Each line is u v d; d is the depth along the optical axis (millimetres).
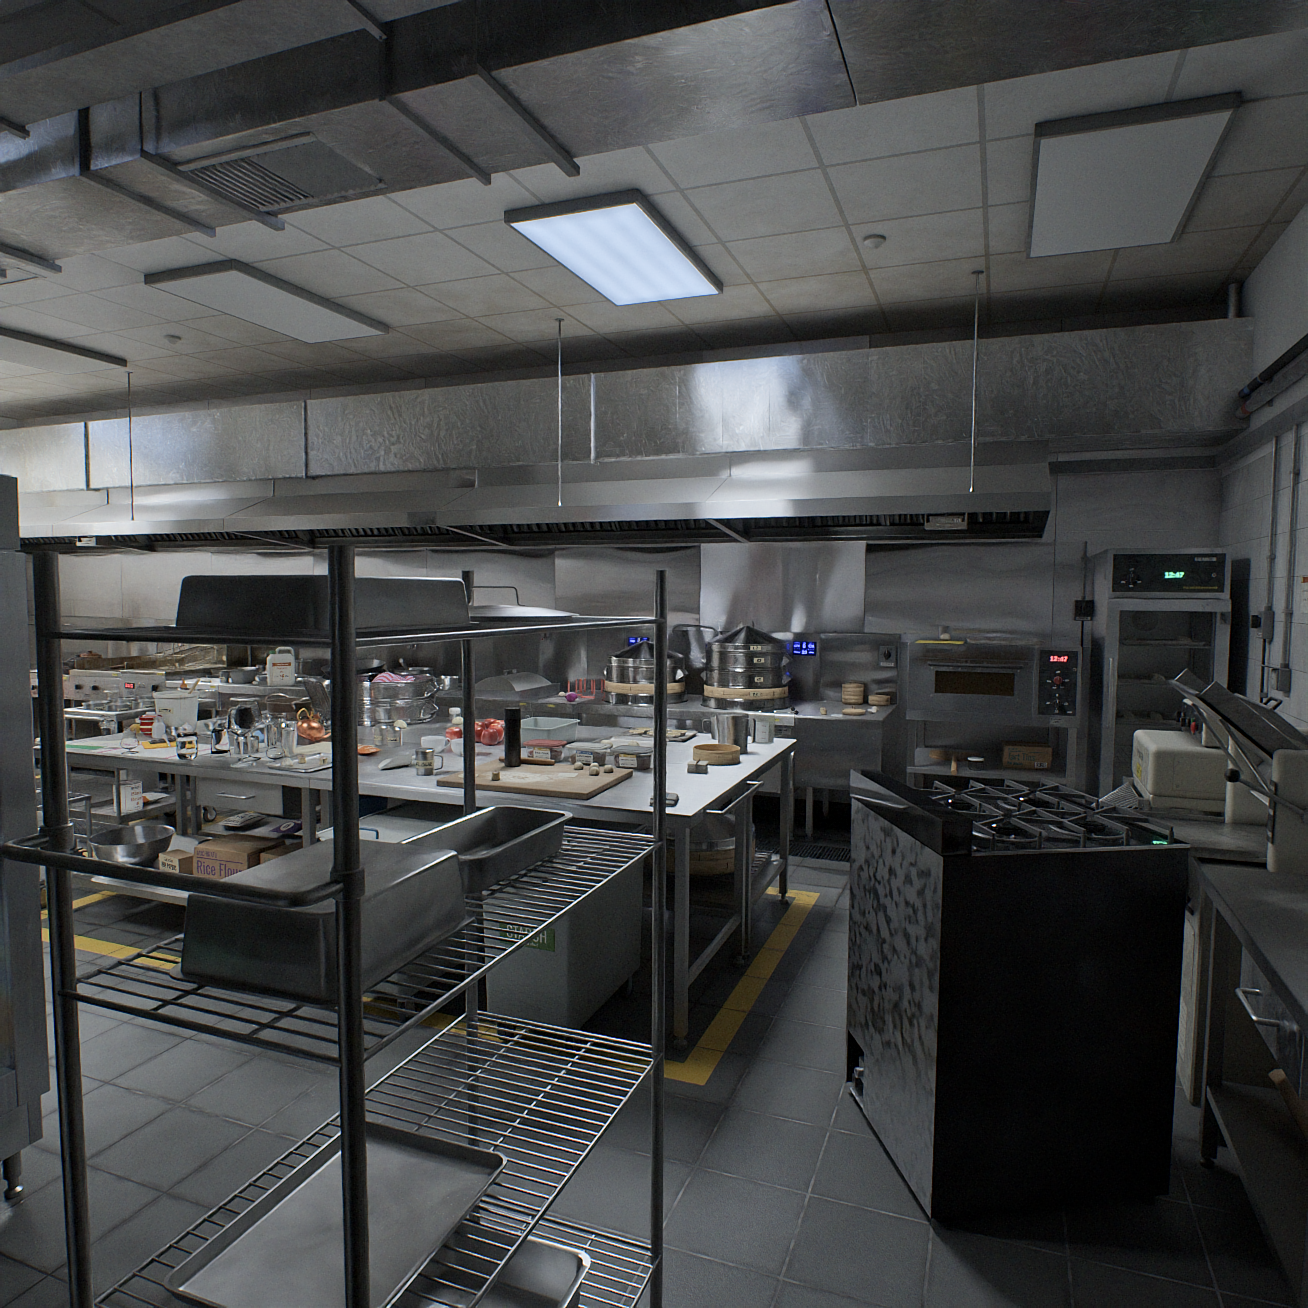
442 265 4613
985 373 5013
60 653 1018
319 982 1007
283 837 4655
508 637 6773
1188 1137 2460
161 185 2949
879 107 3078
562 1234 2082
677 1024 2941
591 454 5889
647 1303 1878
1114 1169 2159
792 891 4527
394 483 6607
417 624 1133
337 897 865
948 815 2086
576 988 2822
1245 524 4612
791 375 5406
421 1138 1407
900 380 5180
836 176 3597
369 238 4258
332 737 862
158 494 7471
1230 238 4160
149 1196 2192
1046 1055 2113
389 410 6465
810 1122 2537
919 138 3286
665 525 6218
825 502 4983
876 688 5809
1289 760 2341
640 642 5881
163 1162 2326
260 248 4381
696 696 6240
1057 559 5481
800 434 5407
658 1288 1754
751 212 3948
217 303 5059
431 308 5317
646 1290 1913
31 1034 2138
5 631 2058
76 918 4063
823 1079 2765
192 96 2668
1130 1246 2043
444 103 2453
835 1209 2173
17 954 2102
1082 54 2200
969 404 5053
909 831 2218
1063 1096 2126
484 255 4474
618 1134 2476
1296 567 3792
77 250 3513
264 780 3485
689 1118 2554
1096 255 4400
